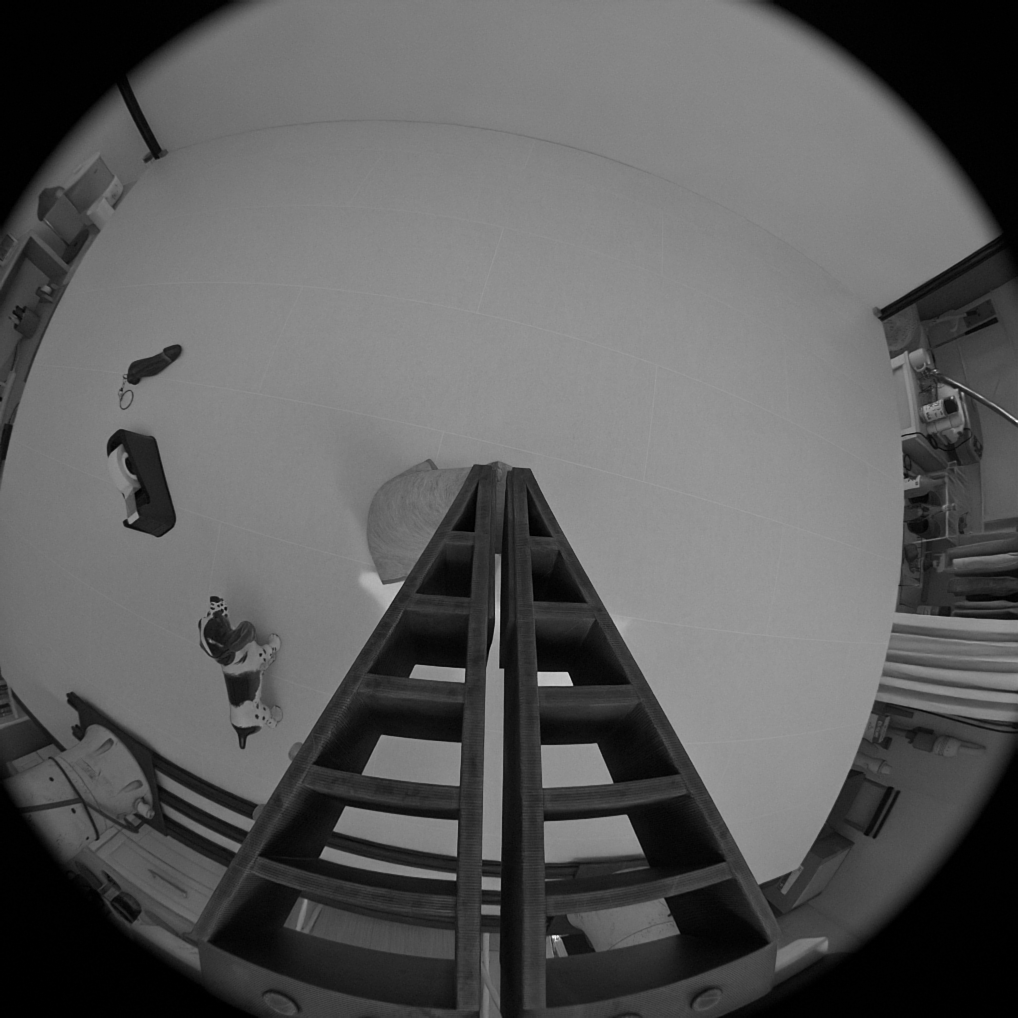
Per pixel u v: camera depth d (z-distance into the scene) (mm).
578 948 863
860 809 1046
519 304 503
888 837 741
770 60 207
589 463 489
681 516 497
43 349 397
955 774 559
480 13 268
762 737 480
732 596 495
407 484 225
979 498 915
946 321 1060
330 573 442
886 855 668
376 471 460
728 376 530
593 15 246
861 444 561
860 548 537
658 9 197
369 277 485
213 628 304
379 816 412
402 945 854
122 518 409
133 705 379
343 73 389
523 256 513
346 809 408
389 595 447
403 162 515
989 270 518
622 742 59
